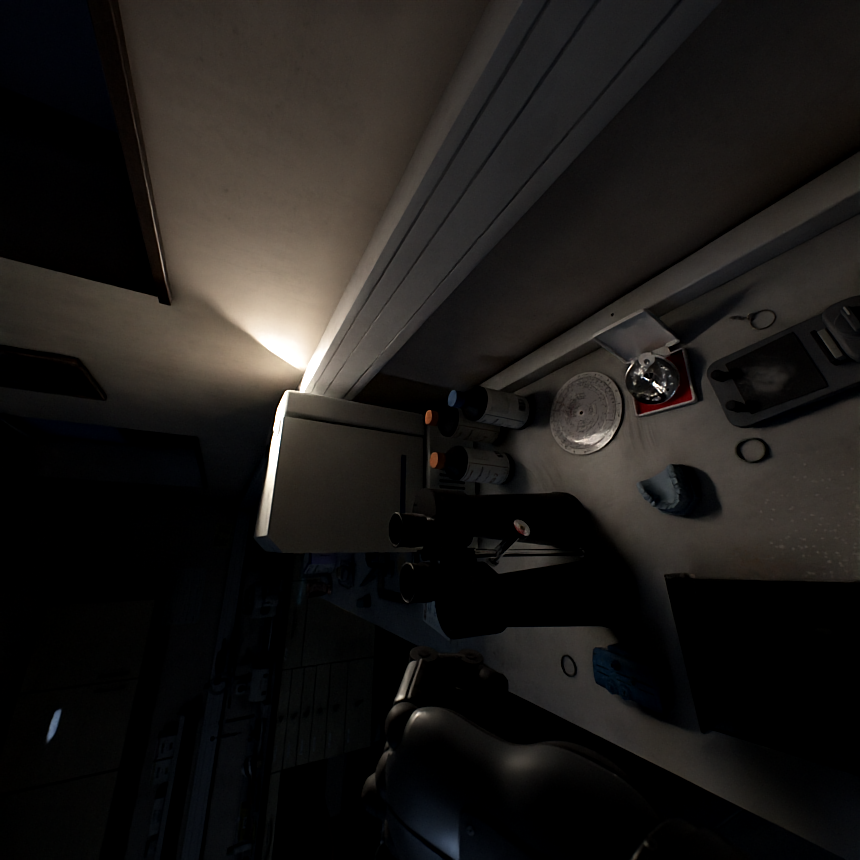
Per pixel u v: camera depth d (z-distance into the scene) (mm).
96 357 782
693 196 422
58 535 2742
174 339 714
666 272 522
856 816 329
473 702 204
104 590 2775
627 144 367
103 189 600
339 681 2792
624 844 107
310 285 566
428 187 348
